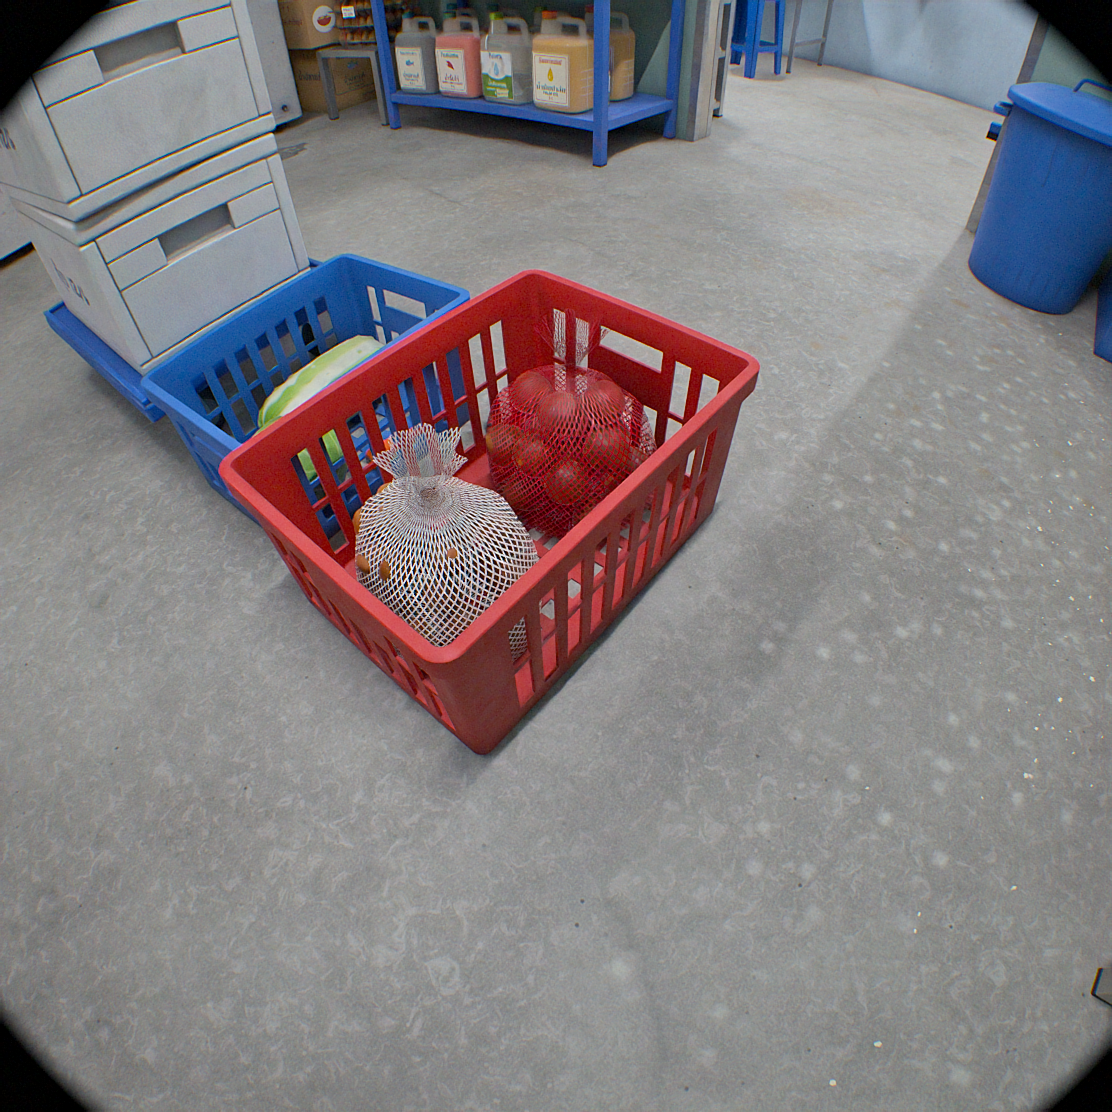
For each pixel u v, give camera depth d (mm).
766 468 927
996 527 855
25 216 810
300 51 2175
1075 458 951
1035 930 523
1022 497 892
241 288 898
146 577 823
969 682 705
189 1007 499
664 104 1773
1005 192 1154
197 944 538
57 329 1001
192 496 918
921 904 555
